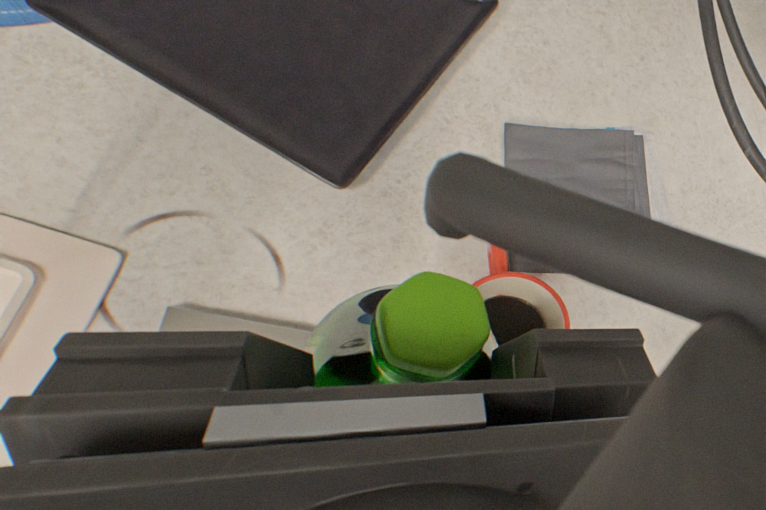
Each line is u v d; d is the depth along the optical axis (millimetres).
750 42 678
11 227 413
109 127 445
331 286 490
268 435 99
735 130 241
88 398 96
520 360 164
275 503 97
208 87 464
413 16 531
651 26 631
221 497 93
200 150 466
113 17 446
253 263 471
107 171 442
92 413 94
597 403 139
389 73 518
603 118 598
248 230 472
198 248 458
